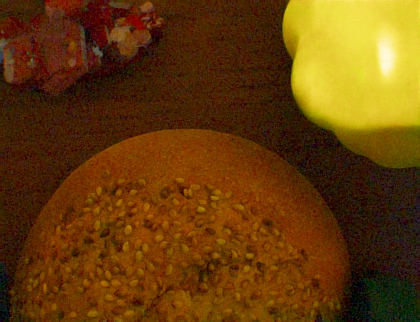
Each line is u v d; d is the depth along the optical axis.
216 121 0.227
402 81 0.175
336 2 0.183
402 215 0.230
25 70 0.210
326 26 0.187
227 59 0.227
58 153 0.226
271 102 0.228
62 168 0.226
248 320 0.193
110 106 0.226
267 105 0.228
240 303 0.193
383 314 0.193
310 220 0.205
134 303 0.191
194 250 0.193
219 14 0.227
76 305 0.194
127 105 0.227
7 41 0.218
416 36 0.171
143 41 0.214
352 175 0.229
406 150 0.179
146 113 0.227
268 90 0.228
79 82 0.221
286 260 0.197
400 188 0.229
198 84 0.227
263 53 0.228
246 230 0.196
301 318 0.197
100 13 0.218
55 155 0.226
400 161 0.183
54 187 0.226
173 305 0.191
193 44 0.227
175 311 0.191
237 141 0.210
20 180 0.226
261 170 0.205
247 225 0.196
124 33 0.214
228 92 0.227
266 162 0.208
